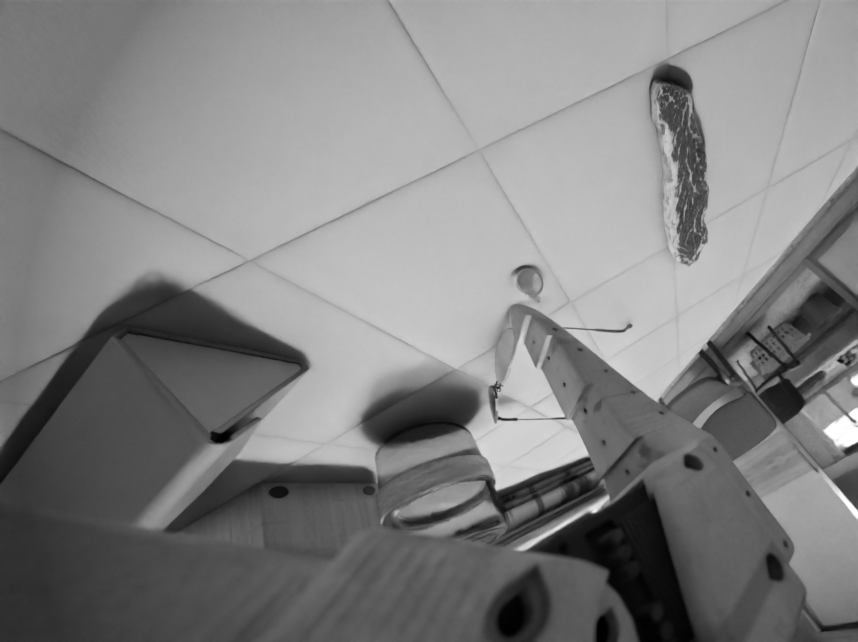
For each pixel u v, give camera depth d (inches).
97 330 4.46
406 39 3.96
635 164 7.14
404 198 5.24
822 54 7.62
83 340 4.46
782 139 9.17
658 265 10.63
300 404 7.20
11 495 4.98
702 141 7.23
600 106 5.80
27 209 3.44
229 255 4.61
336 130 4.23
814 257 62.46
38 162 3.27
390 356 7.53
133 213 3.85
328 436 8.43
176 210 4.01
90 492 4.82
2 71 2.84
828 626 73.60
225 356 5.39
